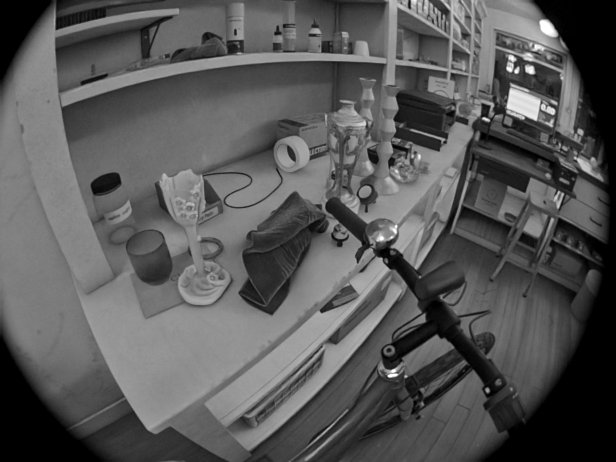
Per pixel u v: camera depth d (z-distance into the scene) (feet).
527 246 4.870
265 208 2.376
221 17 2.307
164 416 0.898
